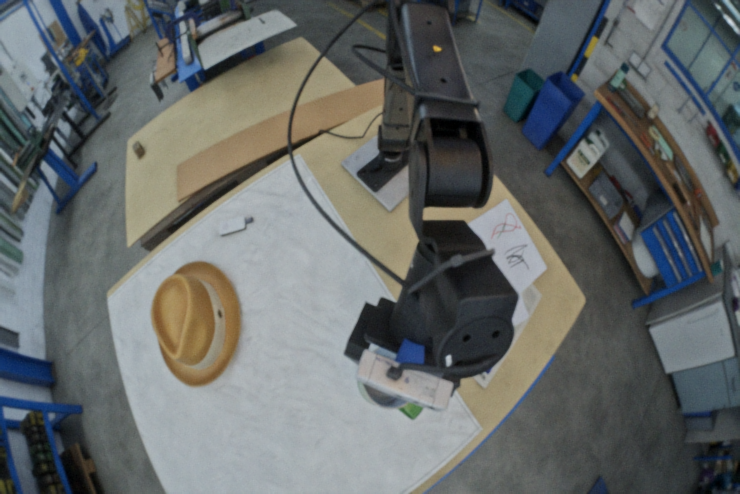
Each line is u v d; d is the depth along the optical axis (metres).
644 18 0.706
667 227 0.897
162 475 0.360
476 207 0.213
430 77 0.213
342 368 0.508
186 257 0.596
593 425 1.048
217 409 0.455
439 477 0.411
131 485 0.812
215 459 0.405
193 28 0.915
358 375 0.209
